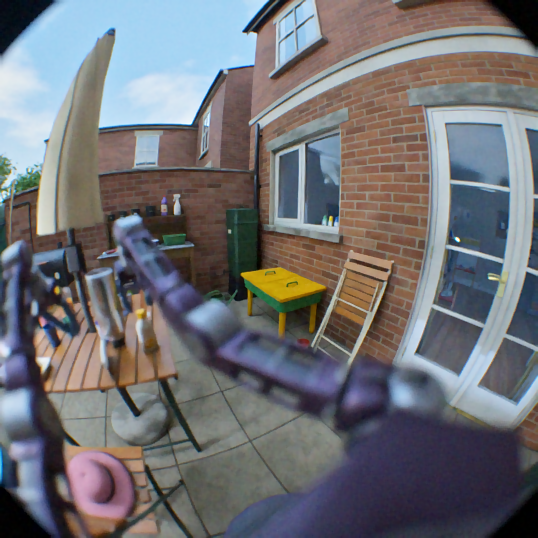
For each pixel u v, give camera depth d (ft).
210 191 8.342
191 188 7.846
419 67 2.020
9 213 2.858
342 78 3.921
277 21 4.833
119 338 1.878
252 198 9.540
